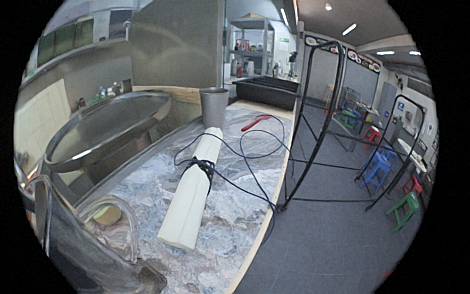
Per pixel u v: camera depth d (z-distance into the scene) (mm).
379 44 1009
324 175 1306
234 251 136
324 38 3100
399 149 1373
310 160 664
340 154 1635
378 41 997
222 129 405
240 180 245
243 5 1850
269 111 557
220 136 306
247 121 457
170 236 114
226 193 220
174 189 220
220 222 174
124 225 142
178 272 103
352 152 1669
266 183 238
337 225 754
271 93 554
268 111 557
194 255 128
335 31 2228
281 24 2549
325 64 3649
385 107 2244
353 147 1628
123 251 105
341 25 1648
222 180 245
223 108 370
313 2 1274
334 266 438
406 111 1134
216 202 204
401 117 1439
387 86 1920
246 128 397
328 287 294
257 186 233
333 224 777
